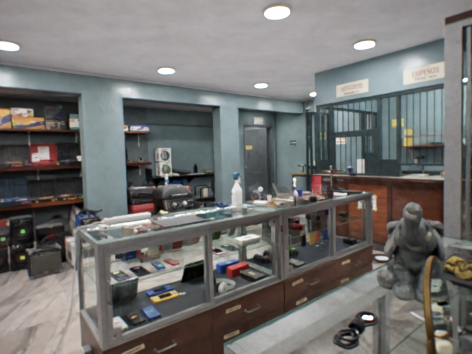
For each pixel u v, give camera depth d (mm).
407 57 3830
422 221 808
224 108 6008
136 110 6514
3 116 4838
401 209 3868
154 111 6760
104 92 4639
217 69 4507
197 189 7541
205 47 3578
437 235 818
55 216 5465
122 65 4178
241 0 2514
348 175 4515
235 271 2290
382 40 3521
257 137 8530
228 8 2644
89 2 2475
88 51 3598
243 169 7503
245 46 3584
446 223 1413
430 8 2756
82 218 3812
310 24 3023
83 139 4513
